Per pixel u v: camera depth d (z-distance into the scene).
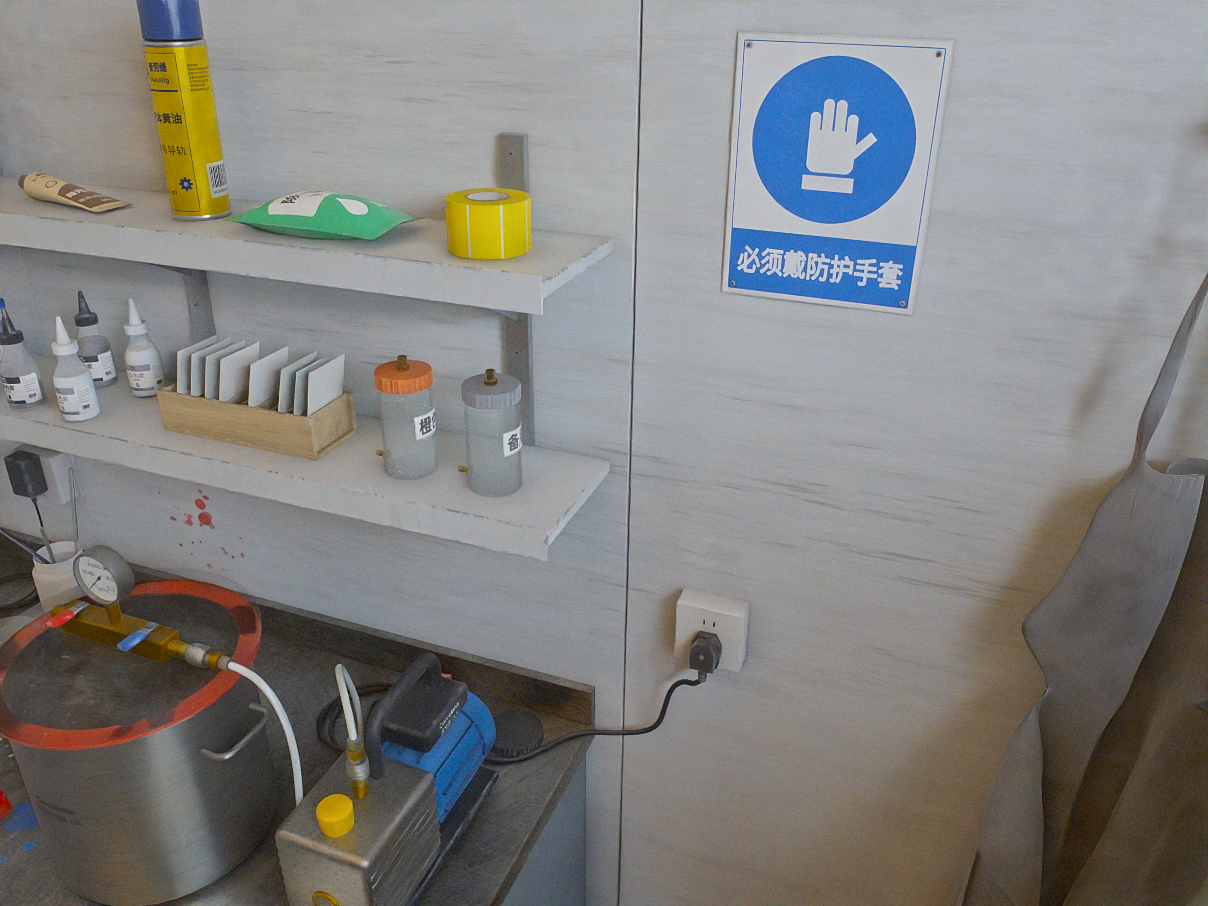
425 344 1.195
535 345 1.140
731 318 1.039
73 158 1.274
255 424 1.149
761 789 1.302
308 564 1.436
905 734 1.182
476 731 1.167
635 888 1.478
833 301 0.988
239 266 0.990
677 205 1.008
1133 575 0.919
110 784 0.971
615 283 1.070
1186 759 1.008
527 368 1.143
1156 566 0.909
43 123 1.268
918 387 0.997
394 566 1.373
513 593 1.314
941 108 0.878
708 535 1.164
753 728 1.263
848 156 0.924
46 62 1.224
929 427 1.010
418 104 1.065
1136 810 1.015
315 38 1.076
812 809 1.285
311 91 1.105
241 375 1.189
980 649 1.097
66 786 0.971
